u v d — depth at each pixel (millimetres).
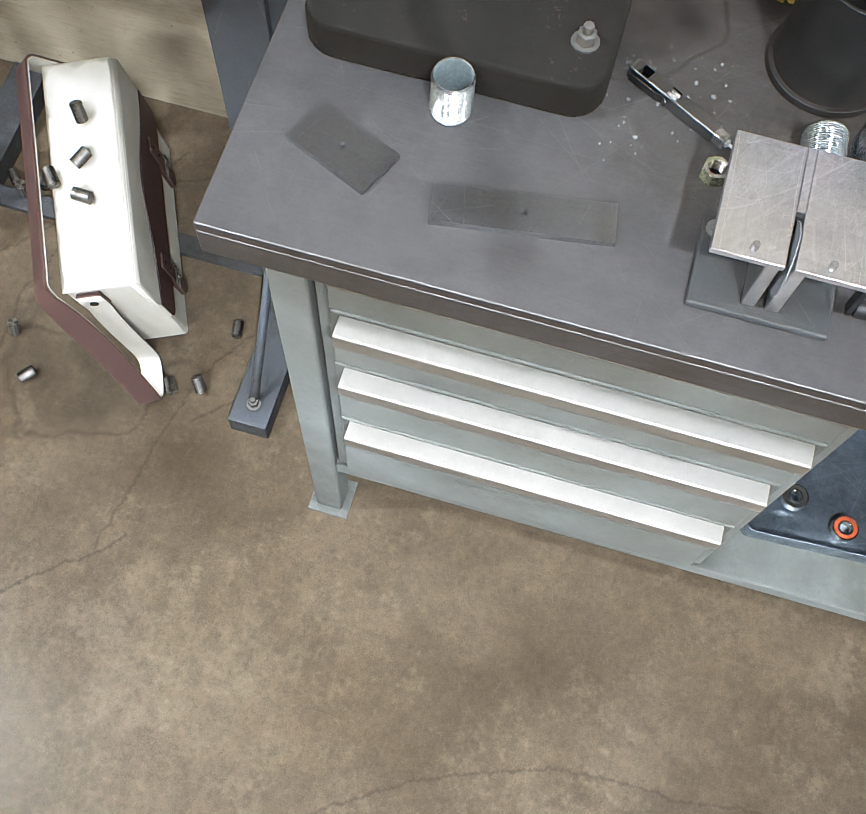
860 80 849
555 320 818
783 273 762
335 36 870
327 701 1600
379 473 1436
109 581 1656
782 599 1668
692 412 985
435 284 826
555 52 856
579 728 1593
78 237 1486
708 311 823
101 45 1868
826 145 832
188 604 1646
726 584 1675
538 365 994
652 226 848
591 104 868
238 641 1628
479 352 1000
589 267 834
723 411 966
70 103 1475
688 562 1406
